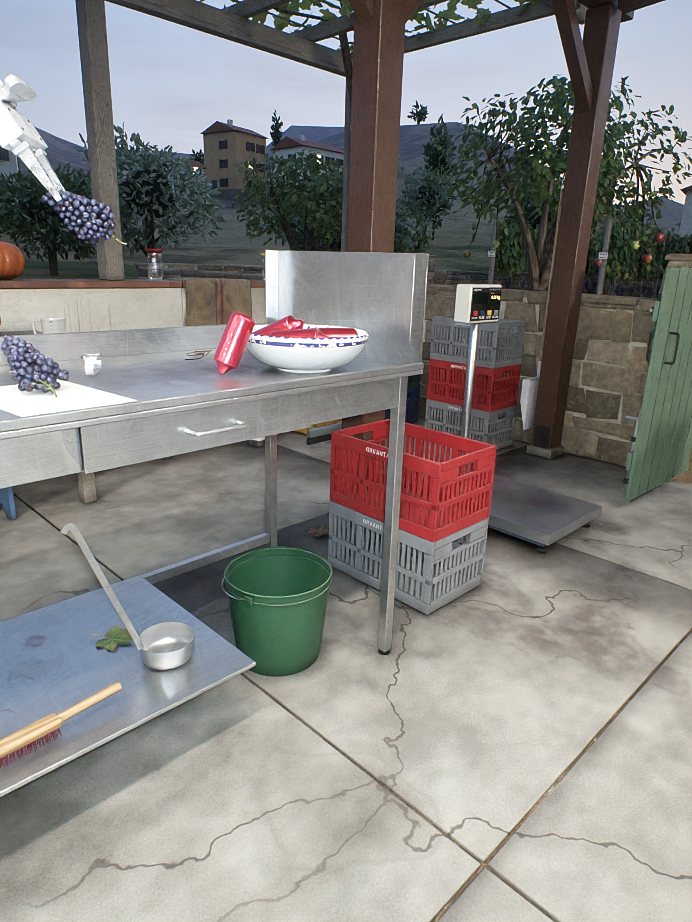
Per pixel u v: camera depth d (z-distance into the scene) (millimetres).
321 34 4067
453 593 2217
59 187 1328
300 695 1728
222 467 3576
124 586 1845
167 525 2784
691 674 1877
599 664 1910
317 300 1920
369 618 2113
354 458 2239
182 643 1569
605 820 1369
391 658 1903
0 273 3143
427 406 4244
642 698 1764
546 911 1174
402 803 1394
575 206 3535
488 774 1482
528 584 2377
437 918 1158
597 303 3768
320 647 1945
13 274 3196
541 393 3906
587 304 3813
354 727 1616
